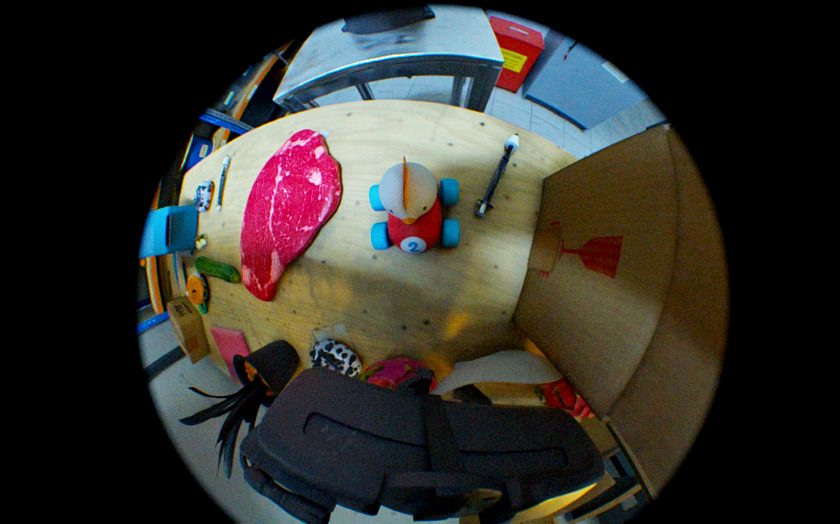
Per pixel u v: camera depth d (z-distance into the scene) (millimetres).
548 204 157
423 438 71
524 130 144
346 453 54
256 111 344
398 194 106
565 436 71
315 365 211
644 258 52
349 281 208
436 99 702
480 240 193
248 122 355
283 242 174
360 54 77
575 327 108
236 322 234
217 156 112
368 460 54
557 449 65
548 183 154
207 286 208
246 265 182
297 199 158
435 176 171
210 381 245
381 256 199
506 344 233
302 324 229
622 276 70
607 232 81
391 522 170
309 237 175
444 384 135
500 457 64
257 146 132
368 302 217
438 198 161
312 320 226
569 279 122
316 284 210
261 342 245
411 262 201
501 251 196
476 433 78
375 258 200
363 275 206
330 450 51
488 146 156
